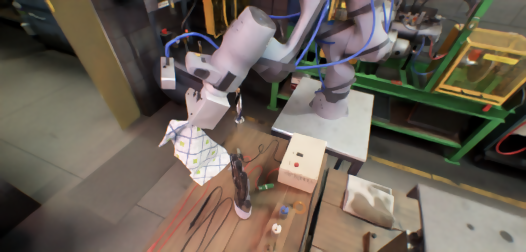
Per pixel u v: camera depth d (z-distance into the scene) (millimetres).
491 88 1482
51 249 1305
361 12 662
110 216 1457
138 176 1687
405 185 1771
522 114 1610
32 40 3202
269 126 2176
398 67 2064
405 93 1777
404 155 2003
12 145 1833
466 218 222
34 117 2082
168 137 557
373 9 563
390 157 1976
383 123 2023
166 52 442
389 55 1646
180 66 1758
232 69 461
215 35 1911
